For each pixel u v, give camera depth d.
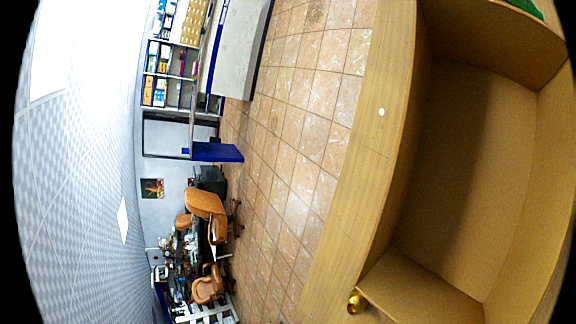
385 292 0.147
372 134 0.277
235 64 2.182
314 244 1.480
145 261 3.264
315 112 1.523
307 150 1.591
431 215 0.190
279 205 1.920
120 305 1.127
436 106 0.187
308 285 0.382
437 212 0.183
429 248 0.186
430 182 0.194
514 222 0.081
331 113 1.380
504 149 0.103
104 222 1.212
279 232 1.911
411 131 0.151
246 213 2.643
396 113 0.242
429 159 0.197
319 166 1.472
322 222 1.420
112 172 1.626
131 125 2.622
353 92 1.215
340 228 0.322
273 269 2.004
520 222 0.070
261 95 2.344
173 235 3.870
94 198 1.000
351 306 0.249
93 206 0.957
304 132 1.630
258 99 2.412
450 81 0.167
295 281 1.667
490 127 0.121
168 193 3.786
